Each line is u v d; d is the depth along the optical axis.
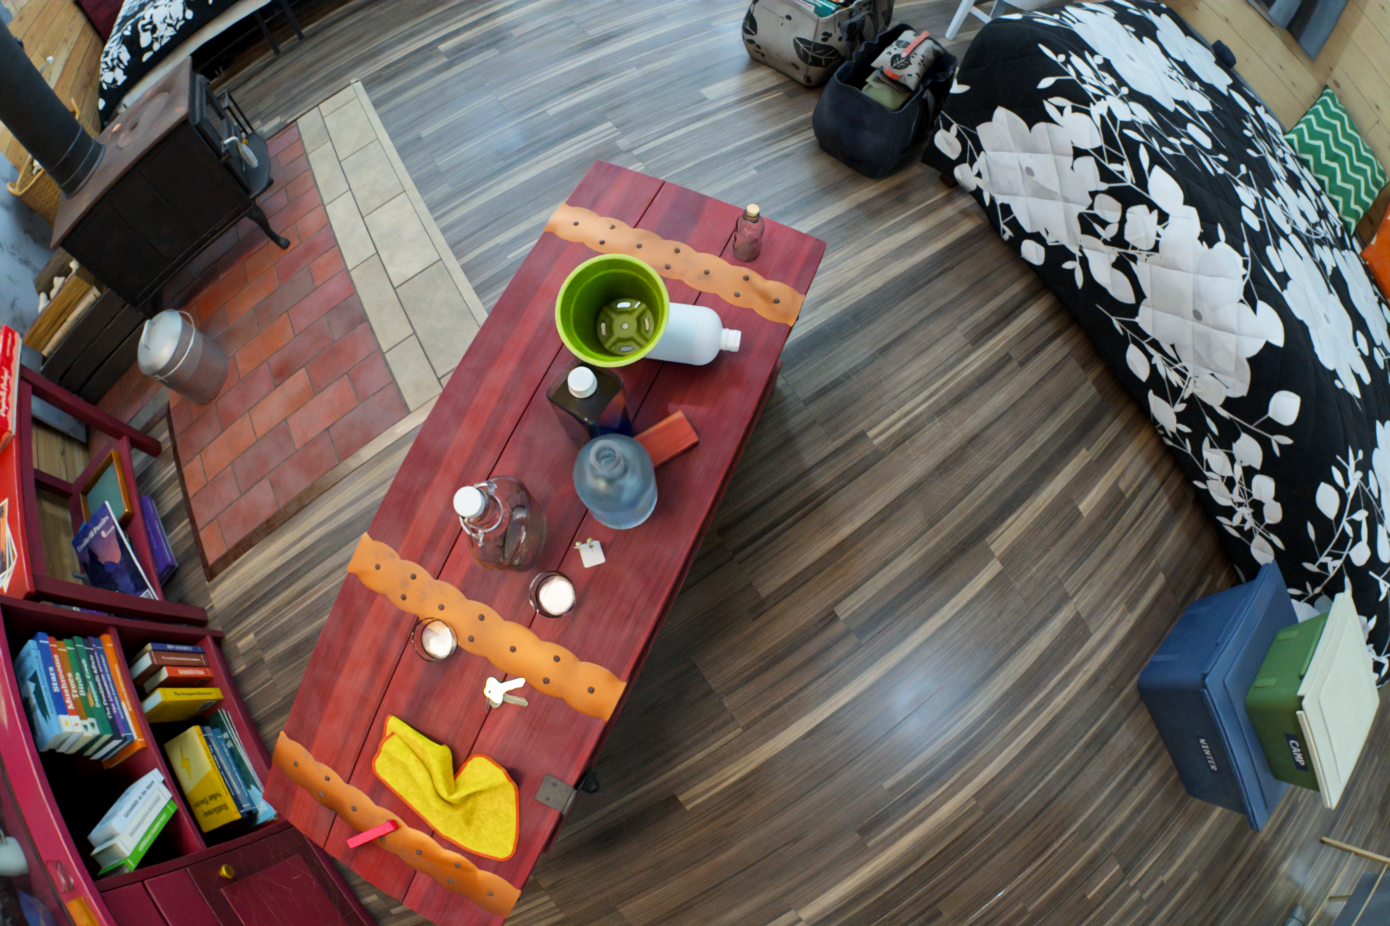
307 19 1.888
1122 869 0.970
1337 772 0.514
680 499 0.741
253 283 1.421
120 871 0.427
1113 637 1.171
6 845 0.247
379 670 0.666
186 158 0.983
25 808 0.316
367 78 1.699
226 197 1.169
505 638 0.685
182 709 0.908
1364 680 0.565
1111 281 1.123
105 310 1.123
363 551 0.710
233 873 0.638
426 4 1.845
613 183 0.885
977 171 1.334
